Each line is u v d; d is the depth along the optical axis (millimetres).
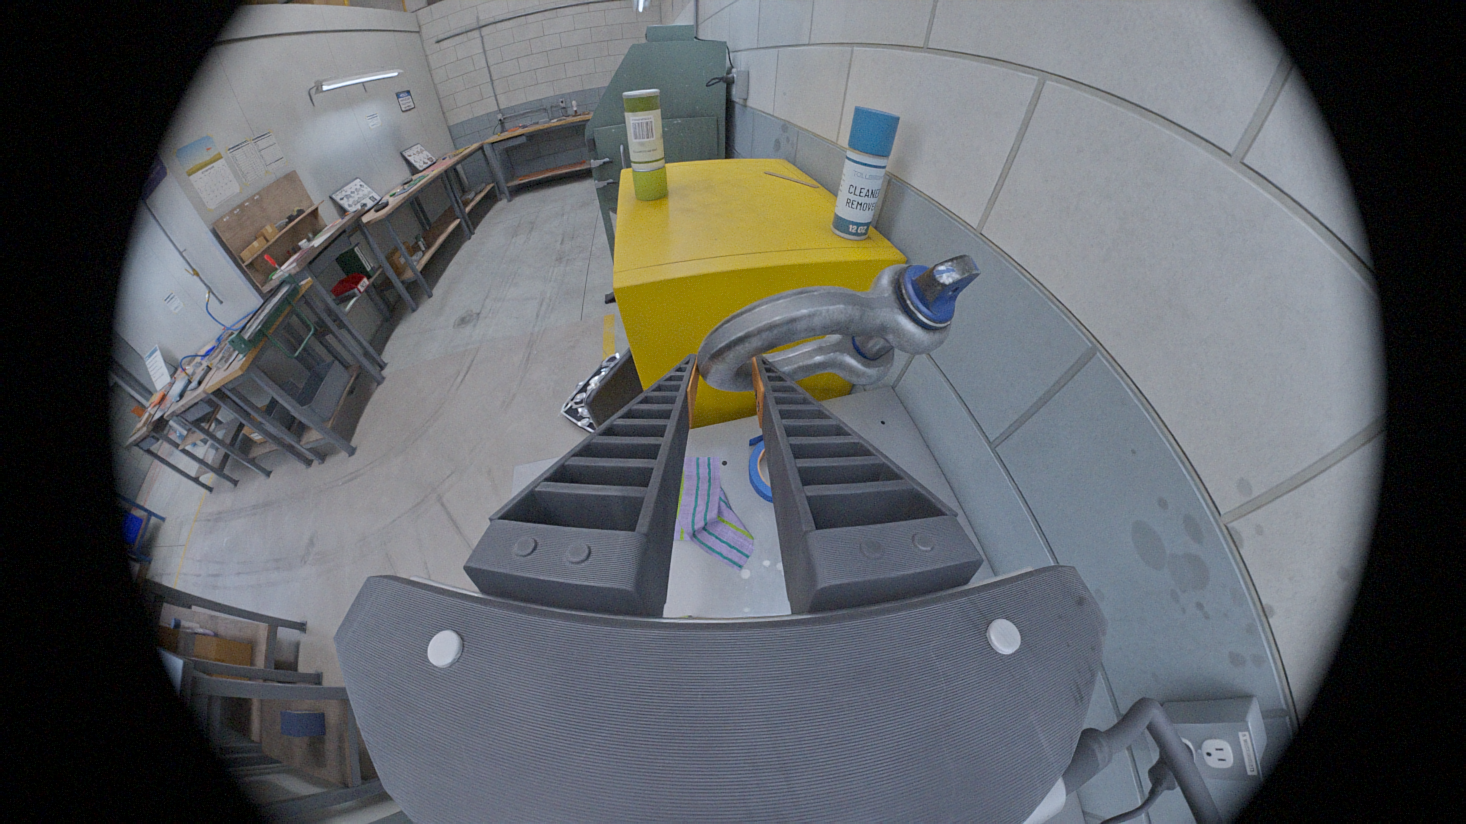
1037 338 295
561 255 2528
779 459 88
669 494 82
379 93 1442
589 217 3015
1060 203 223
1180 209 117
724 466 487
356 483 1173
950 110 303
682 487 455
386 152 1775
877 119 338
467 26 1882
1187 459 146
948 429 470
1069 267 237
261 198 647
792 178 673
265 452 933
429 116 2302
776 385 129
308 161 950
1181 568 141
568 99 3150
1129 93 114
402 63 1586
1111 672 189
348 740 356
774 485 97
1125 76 109
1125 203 161
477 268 2455
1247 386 93
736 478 476
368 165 1586
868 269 474
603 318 2019
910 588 53
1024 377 322
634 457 89
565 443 1470
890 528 59
